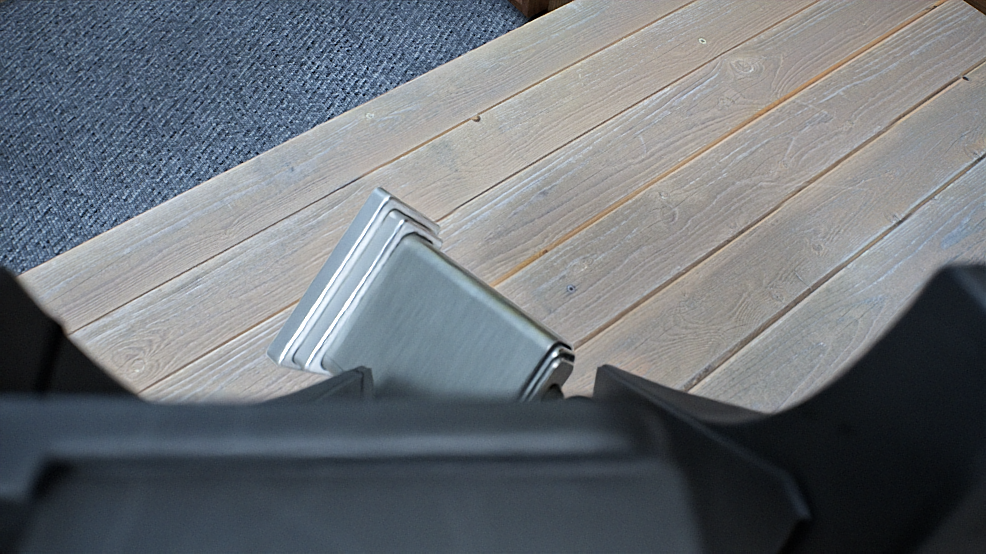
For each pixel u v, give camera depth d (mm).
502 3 1496
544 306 346
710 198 382
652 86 425
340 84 1364
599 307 346
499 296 150
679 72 431
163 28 1435
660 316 345
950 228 376
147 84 1354
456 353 148
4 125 1293
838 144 404
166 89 1348
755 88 426
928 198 386
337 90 1356
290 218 369
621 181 387
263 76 1371
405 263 161
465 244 363
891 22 460
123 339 332
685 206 379
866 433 52
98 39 1415
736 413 92
